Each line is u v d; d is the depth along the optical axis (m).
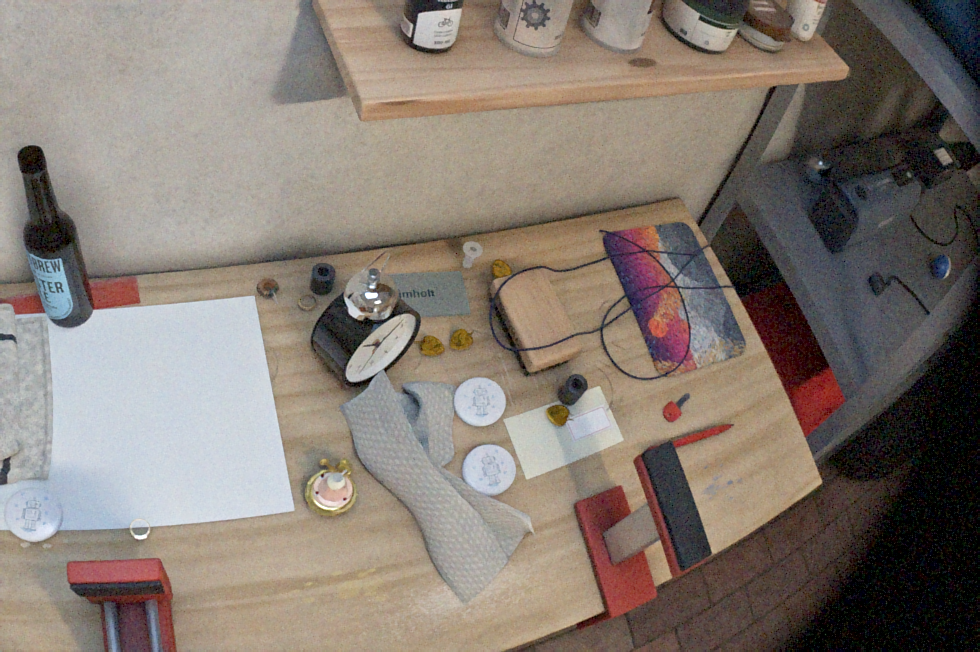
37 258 0.663
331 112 0.677
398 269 0.801
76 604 0.511
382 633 0.489
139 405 0.672
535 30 0.491
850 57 0.742
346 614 0.506
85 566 0.425
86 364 0.706
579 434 0.624
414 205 0.794
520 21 0.495
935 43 0.469
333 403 0.675
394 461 0.591
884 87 0.820
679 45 0.528
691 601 1.058
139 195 0.722
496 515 0.535
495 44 0.517
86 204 0.721
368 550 0.554
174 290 0.782
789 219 0.774
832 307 0.651
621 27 0.500
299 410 0.670
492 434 0.637
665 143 0.802
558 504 0.568
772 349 0.811
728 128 0.802
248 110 0.662
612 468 0.589
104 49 0.596
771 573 1.038
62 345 0.722
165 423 0.657
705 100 0.755
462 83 0.480
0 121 0.636
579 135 0.758
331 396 0.681
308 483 0.601
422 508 0.558
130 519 0.579
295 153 0.707
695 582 1.094
